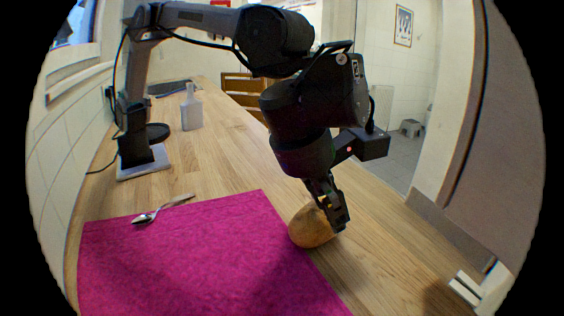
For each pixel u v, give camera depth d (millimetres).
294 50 236
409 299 271
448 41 1221
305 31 230
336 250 367
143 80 450
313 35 247
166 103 1113
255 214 433
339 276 320
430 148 1592
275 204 469
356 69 201
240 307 264
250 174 562
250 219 420
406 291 285
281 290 293
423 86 3496
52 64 344
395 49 2848
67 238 294
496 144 181
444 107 1408
